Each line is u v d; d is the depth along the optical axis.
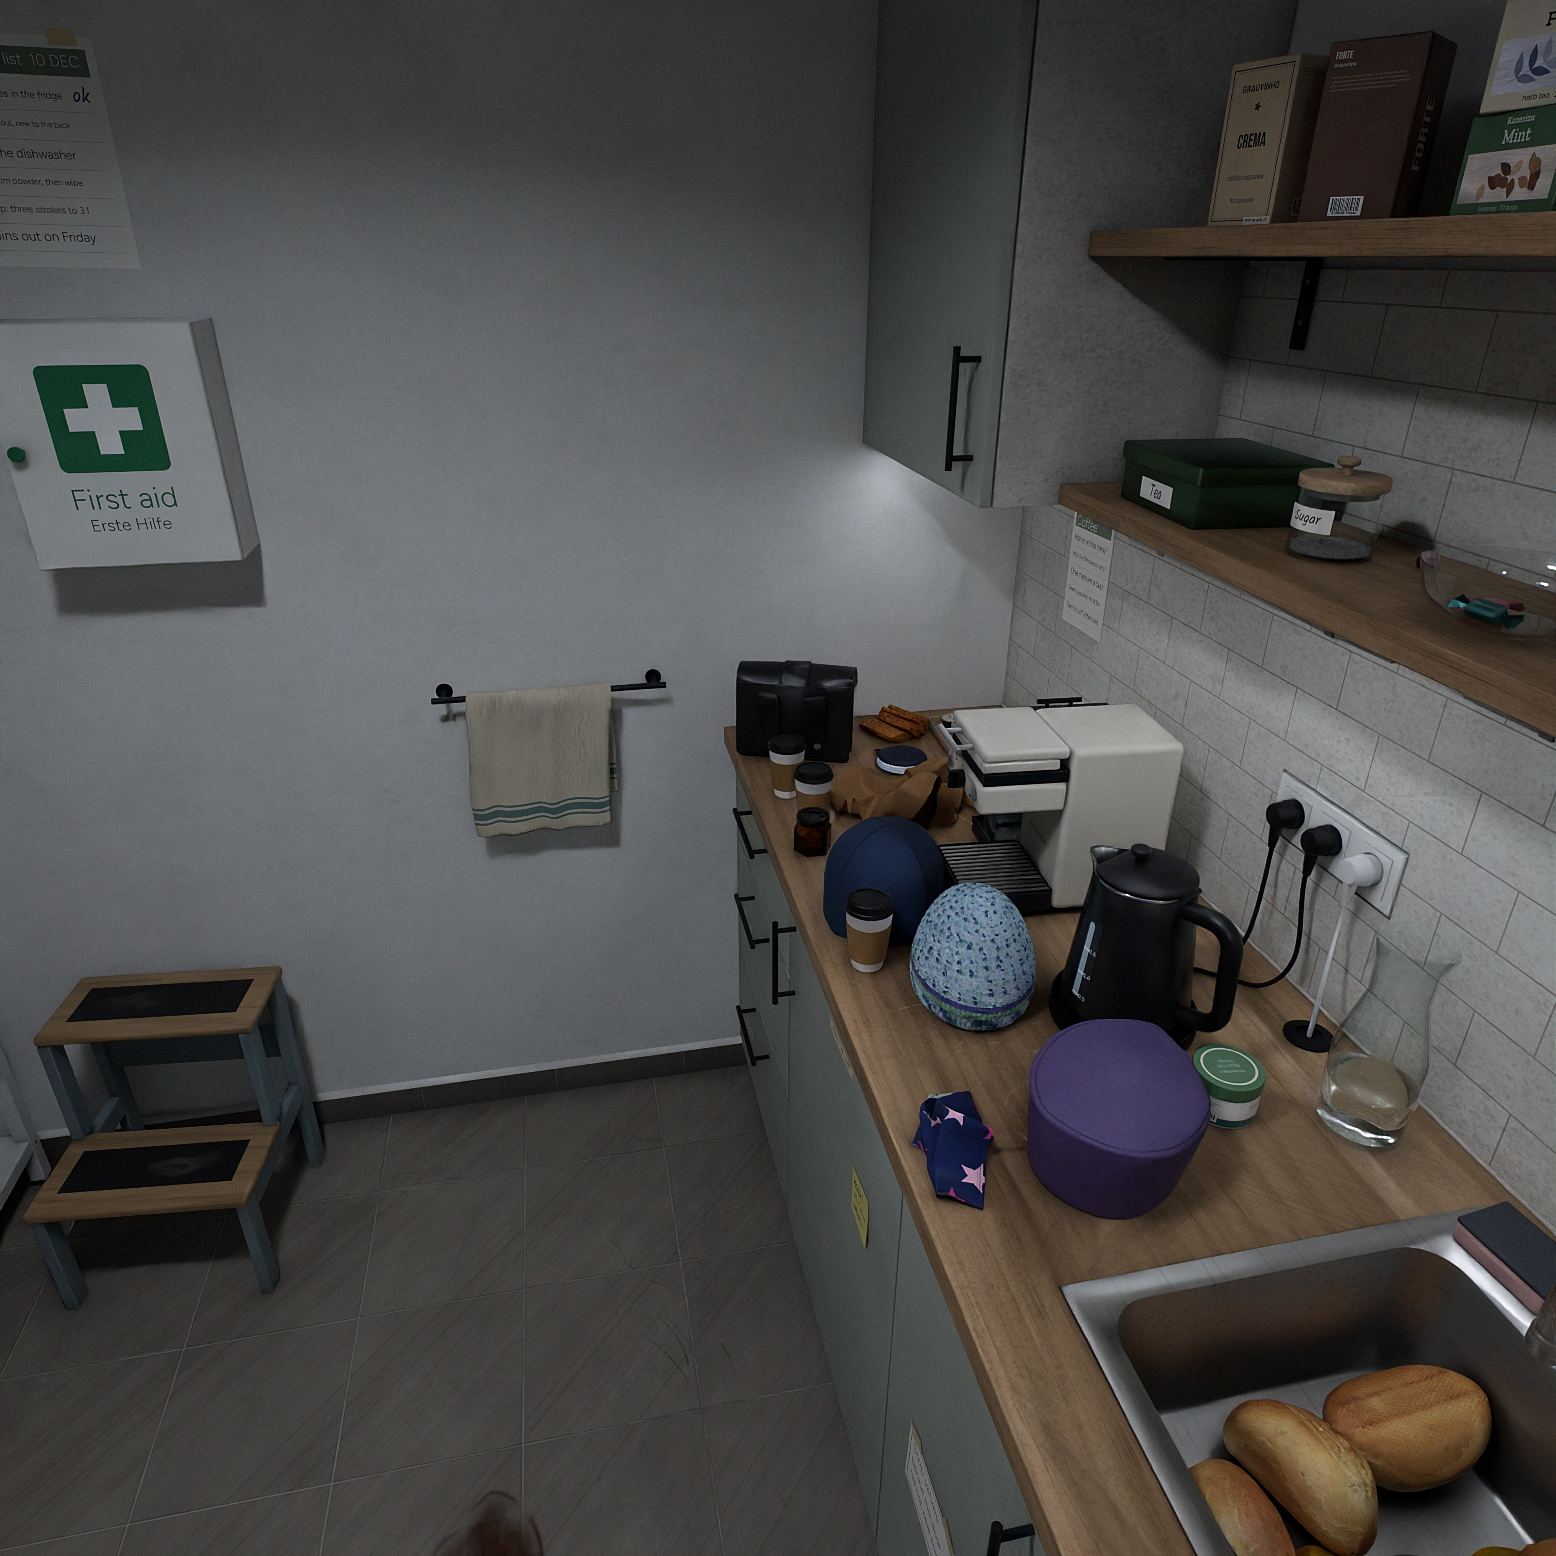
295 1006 2.251
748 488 1.971
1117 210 1.317
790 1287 2.014
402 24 1.567
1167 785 1.468
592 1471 1.708
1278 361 1.334
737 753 2.054
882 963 1.430
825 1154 1.627
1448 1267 1.018
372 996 2.279
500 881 2.222
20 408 1.568
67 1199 1.879
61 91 1.518
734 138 1.720
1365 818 1.255
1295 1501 0.893
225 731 1.966
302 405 1.758
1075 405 1.414
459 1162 2.289
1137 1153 1.008
